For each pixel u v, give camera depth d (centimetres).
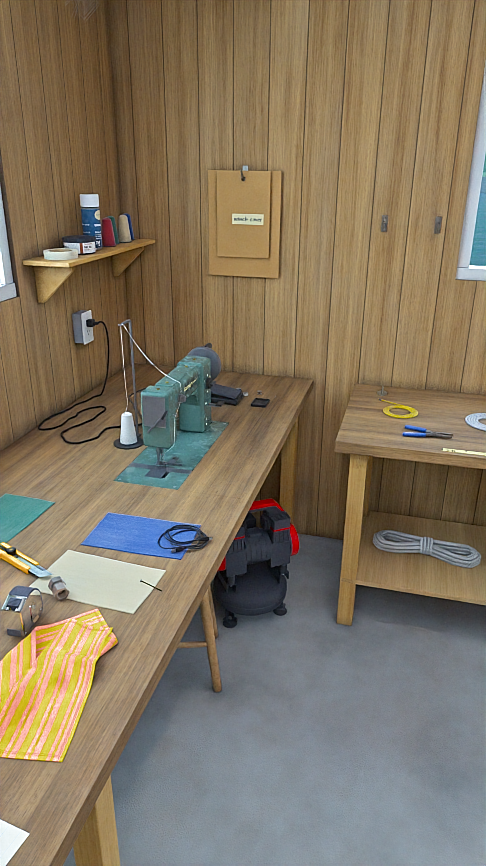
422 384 265.7
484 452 207.0
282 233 256.9
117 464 196.3
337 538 305.0
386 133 233.4
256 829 172.1
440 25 216.6
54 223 223.2
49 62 209.8
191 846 167.6
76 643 122.6
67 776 96.7
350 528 231.3
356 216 247.1
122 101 253.3
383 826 173.2
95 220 229.4
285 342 274.2
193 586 140.3
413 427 223.1
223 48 236.6
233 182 251.3
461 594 231.7
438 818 175.5
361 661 230.5
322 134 239.1
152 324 287.1
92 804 96.0
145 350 293.0
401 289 253.2
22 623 123.7
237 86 240.3
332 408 280.2
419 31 218.8
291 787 183.8
